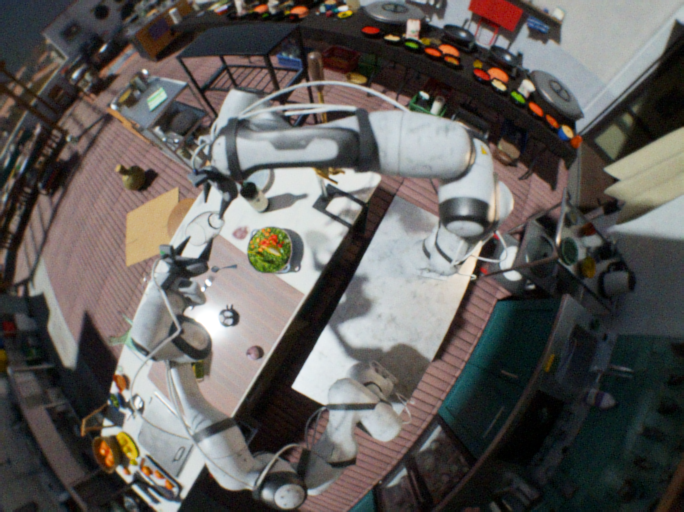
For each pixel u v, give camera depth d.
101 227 2.070
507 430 0.778
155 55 2.713
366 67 2.222
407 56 1.535
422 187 2.027
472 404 1.200
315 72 0.405
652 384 0.387
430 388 1.652
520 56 1.959
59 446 0.771
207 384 0.856
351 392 0.576
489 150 0.390
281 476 0.336
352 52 2.294
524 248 1.345
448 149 0.307
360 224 1.749
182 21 2.007
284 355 1.635
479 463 0.752
